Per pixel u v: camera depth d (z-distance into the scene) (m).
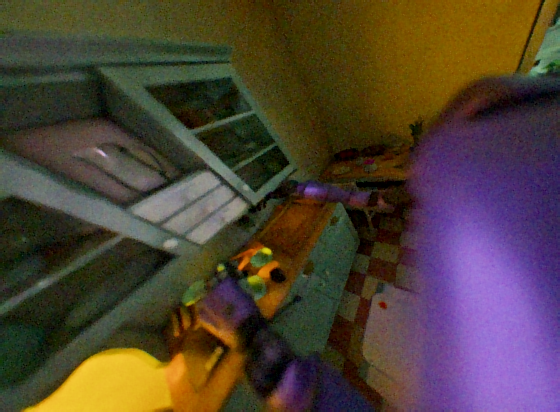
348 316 1.059
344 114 1.617
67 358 0.330
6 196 0.280
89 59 0.344
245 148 0.783
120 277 0.538
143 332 0.611
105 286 0.511
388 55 1.137
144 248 0.627
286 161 0.950
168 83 0.461
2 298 0.309
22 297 0.292
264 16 1.131
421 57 1.079
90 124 0.521
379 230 1.551
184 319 0.638
